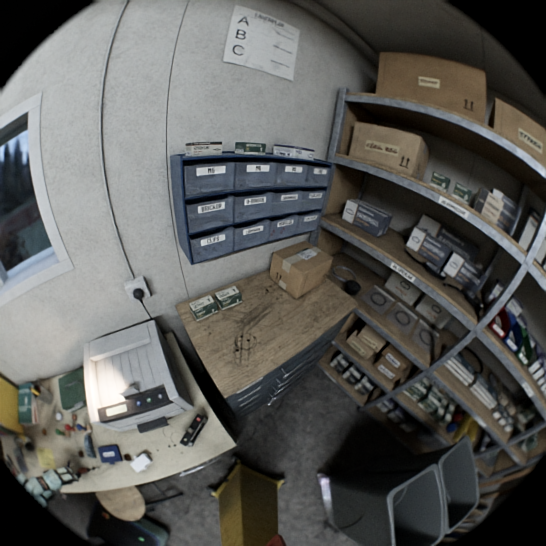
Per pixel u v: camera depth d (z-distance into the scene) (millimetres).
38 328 326
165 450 403
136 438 400
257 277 982
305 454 906
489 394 384
